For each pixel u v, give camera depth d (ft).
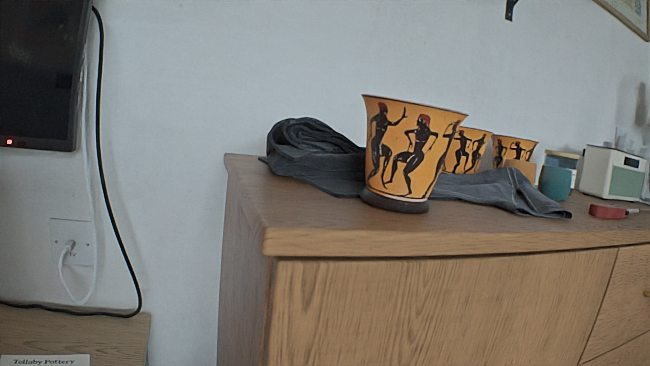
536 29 2.738
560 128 3.025
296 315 0.892
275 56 2.137
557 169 2.027
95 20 1.767
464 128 2.094
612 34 3.115
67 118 1.534
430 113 1.031
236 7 2.008
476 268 1.058
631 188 2.640
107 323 1.904
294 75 2.195
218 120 2.105
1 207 1.758
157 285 2.161
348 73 2.299
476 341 1.132
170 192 2.091
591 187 2.634
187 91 2.016
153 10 1.863
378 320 0.976
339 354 0.958
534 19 2.714
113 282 2.066
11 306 1.743
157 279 2.154
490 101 2.698
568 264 1.230
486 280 1.084
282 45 2.137
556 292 1.238
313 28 2.174
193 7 1.931
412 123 1.055
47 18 1.406
